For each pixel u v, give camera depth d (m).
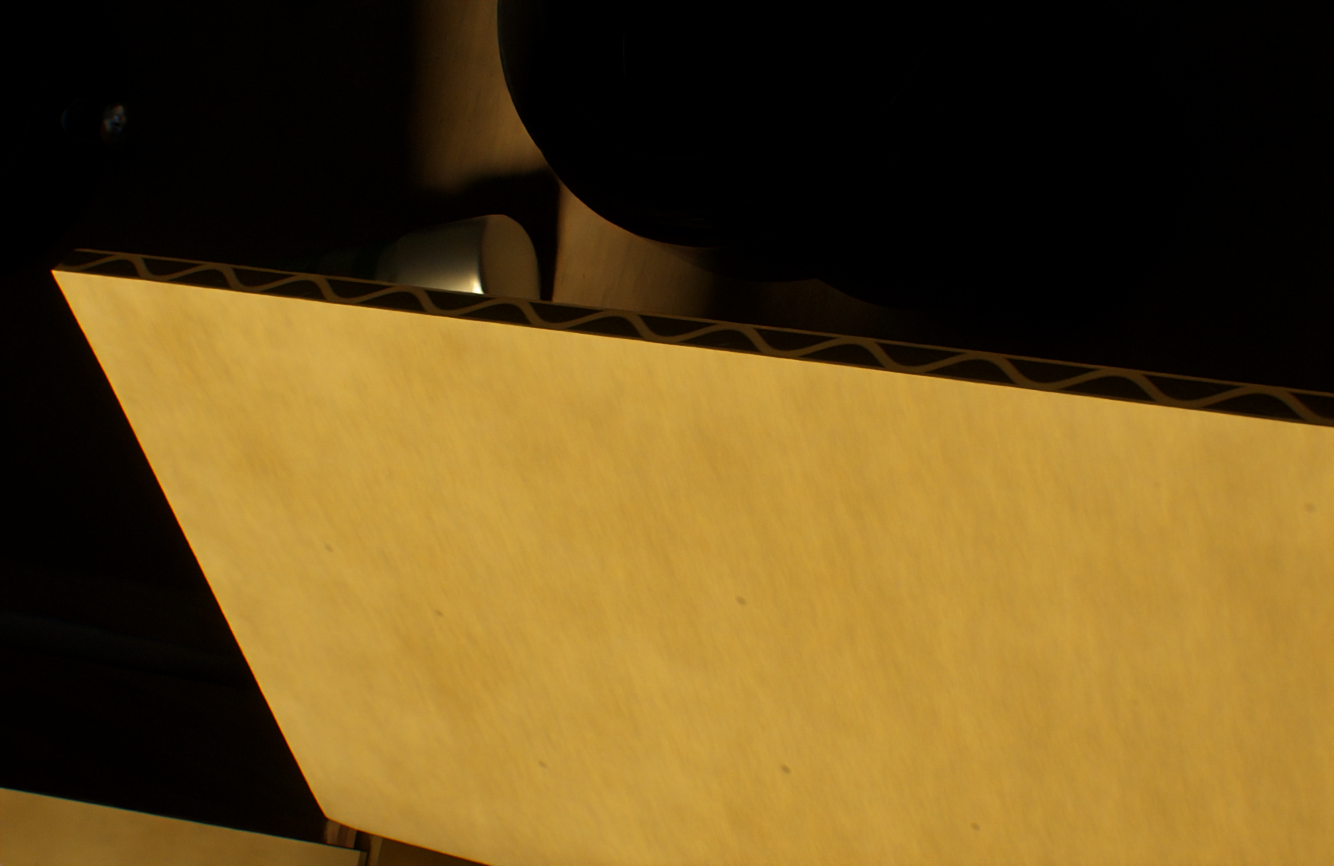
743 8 0.229
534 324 0.146
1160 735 0.142
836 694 0.154
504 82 0.292
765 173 0.190
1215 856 0.146
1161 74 0.251
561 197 0.285
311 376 0.159
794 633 0.152
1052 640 0.141
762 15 0.229
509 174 0.289
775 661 0.155
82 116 0.307
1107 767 0.146
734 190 0.192
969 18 0.189
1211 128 0.247
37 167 0.310
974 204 0.209
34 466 0.316
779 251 0.197
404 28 0.301
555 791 0.177
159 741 0.282
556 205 0.285
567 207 0.284
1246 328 0.241
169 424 0.171
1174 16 0.252
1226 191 0.245
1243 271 0.242
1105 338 0.248
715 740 0.163
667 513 0.151
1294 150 0.242
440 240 0.276
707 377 0.141
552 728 0.172
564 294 0.282
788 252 0.197
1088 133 0.216
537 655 0.167
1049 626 0.140
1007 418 0.132
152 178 0.317
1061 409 0.130
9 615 0.245
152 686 0.284
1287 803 0.140
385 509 0.165
